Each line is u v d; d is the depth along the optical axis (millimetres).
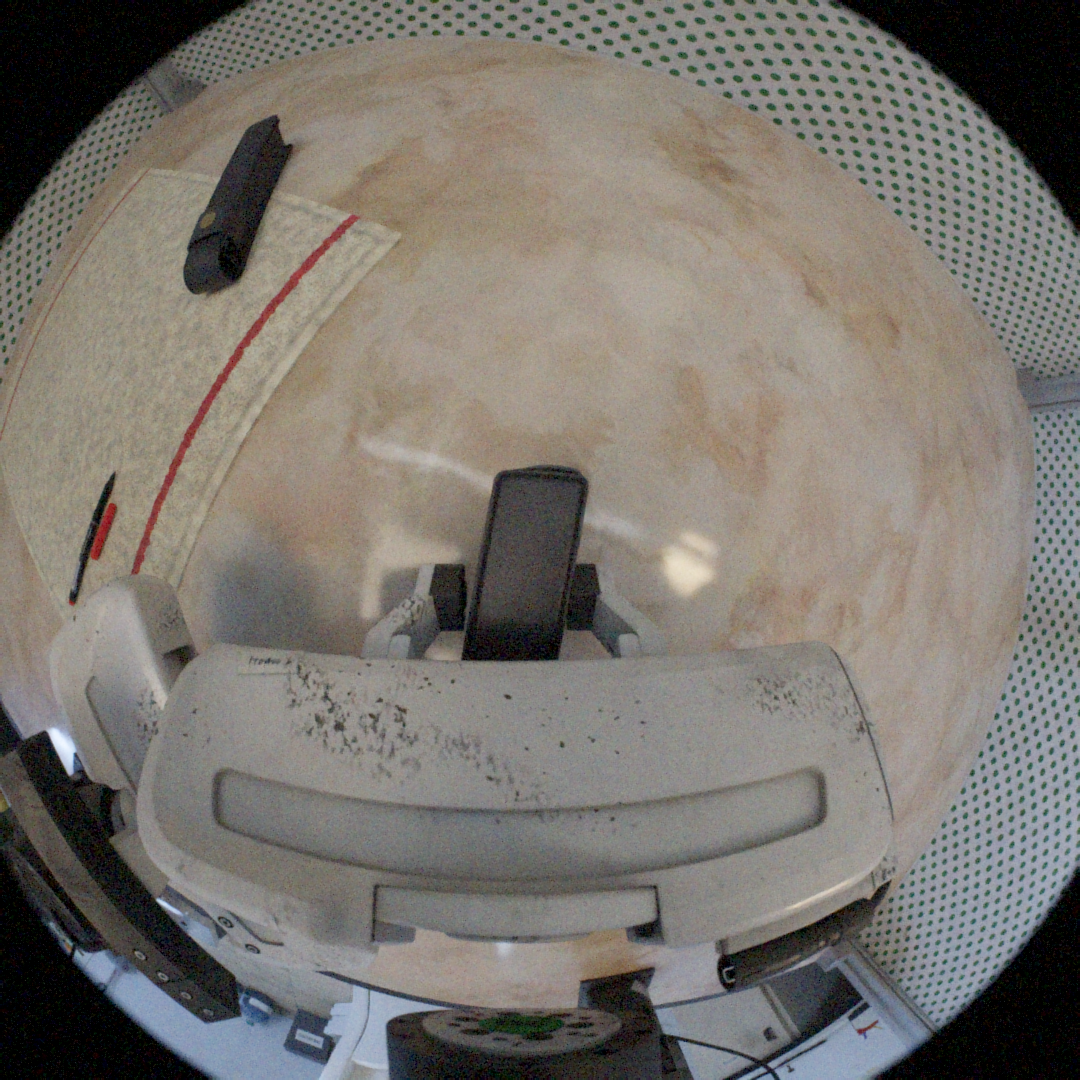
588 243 210
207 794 62
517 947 238
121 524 185
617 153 207
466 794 73
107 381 173
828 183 225
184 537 193
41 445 161
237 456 198
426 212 199
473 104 191
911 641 256
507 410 213
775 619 237
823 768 73
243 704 82
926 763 278
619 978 249
